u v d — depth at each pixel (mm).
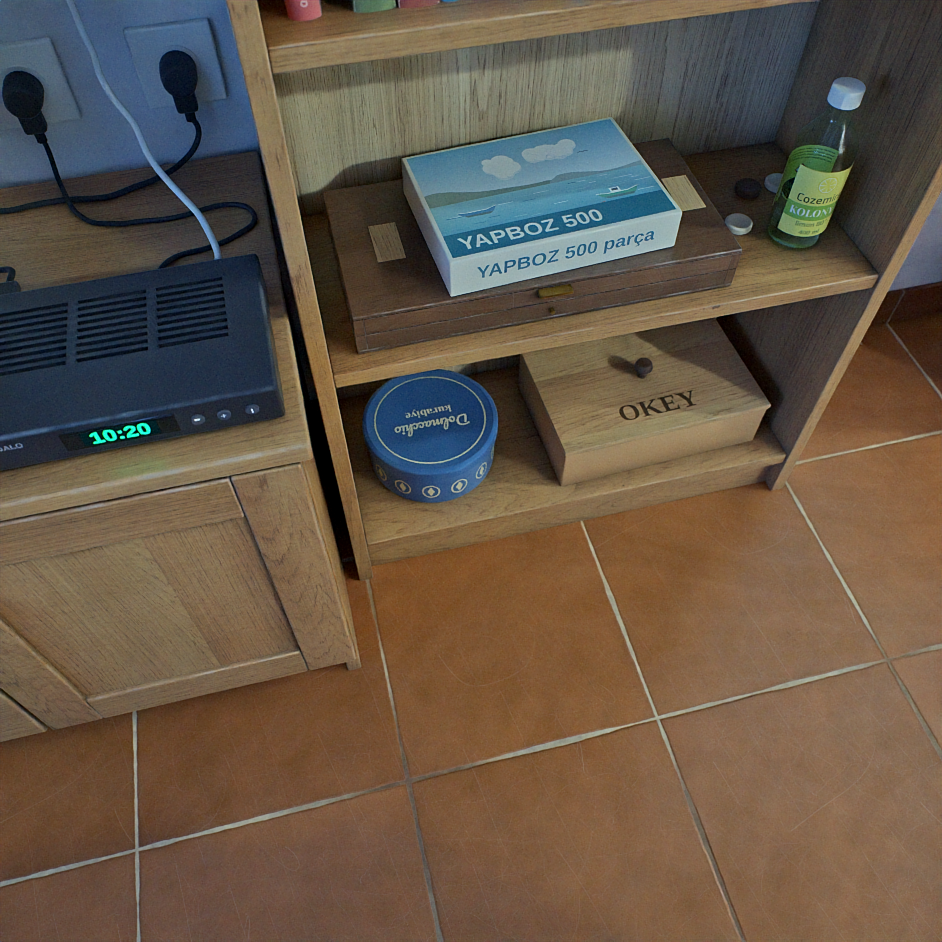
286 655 1001
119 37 824
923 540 1240
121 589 812
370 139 953
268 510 756
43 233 856
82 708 981
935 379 1422
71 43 818
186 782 1046
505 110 965
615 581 1204
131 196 890
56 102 849
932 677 1118
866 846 998
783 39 979
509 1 619
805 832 1007
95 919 958
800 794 1033
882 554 1227
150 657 935
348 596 1193
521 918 956
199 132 890
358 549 1135
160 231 857
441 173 896
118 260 831
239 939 946
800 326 1121
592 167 901
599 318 907
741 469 1223
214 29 840
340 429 925
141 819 1021
